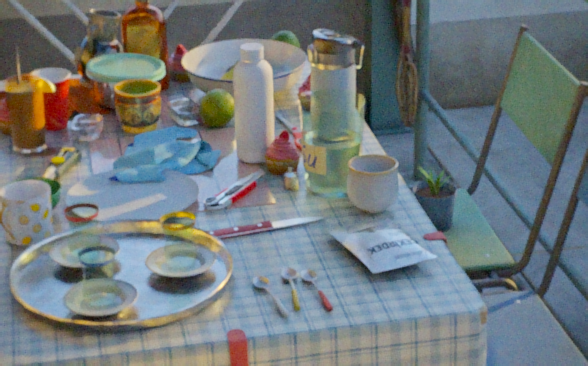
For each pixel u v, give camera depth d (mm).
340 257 2168
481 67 4782
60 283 2096
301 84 2907
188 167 2496
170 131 2626
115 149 2587
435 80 4765
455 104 4818
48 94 2643
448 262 2146
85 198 2381
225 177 2458
